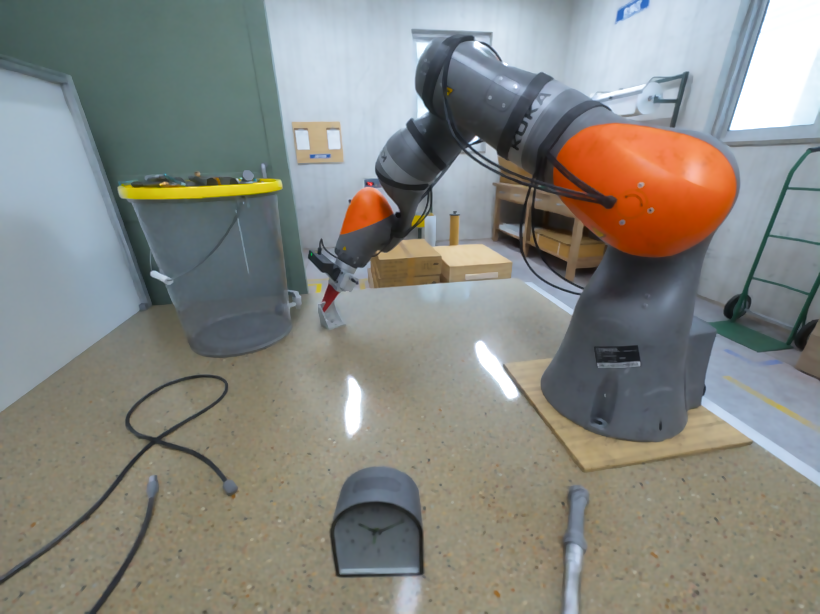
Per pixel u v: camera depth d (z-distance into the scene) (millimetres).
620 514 452
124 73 998
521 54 4354
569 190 459
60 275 825
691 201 403
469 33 4248
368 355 830
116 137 1054
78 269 881
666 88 3122
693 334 574
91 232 936
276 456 552
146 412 656
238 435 596
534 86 545
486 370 763
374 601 369
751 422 1597
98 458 555
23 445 584
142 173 1102
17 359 705
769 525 435
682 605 360
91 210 943
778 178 2370
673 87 3056
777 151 2362
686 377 593
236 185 690
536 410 640
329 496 485
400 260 2306
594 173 461
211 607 367
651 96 2999
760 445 554
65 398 700
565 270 3746
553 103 531
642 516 449
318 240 4844
